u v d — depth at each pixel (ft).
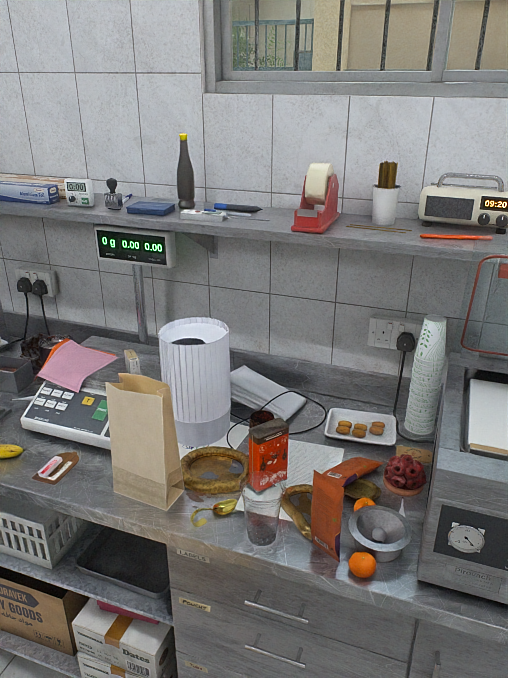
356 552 3.744
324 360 5.665
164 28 4.879
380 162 4.710
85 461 4.779
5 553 5.486
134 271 5.508
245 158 5.099
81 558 5.319
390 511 4.001
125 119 5.351
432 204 4.455
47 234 6.234
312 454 4.857
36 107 5.632
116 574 5.265
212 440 4.979
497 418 3.787
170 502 4.292
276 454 4.328
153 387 4.127
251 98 4.864
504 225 4.257
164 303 6.063
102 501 4.340
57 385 5.268
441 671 3.773
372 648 3.913
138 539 5.653
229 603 4.253
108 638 5.165
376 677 4.020
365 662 3.996
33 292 6.370
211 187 5.329
